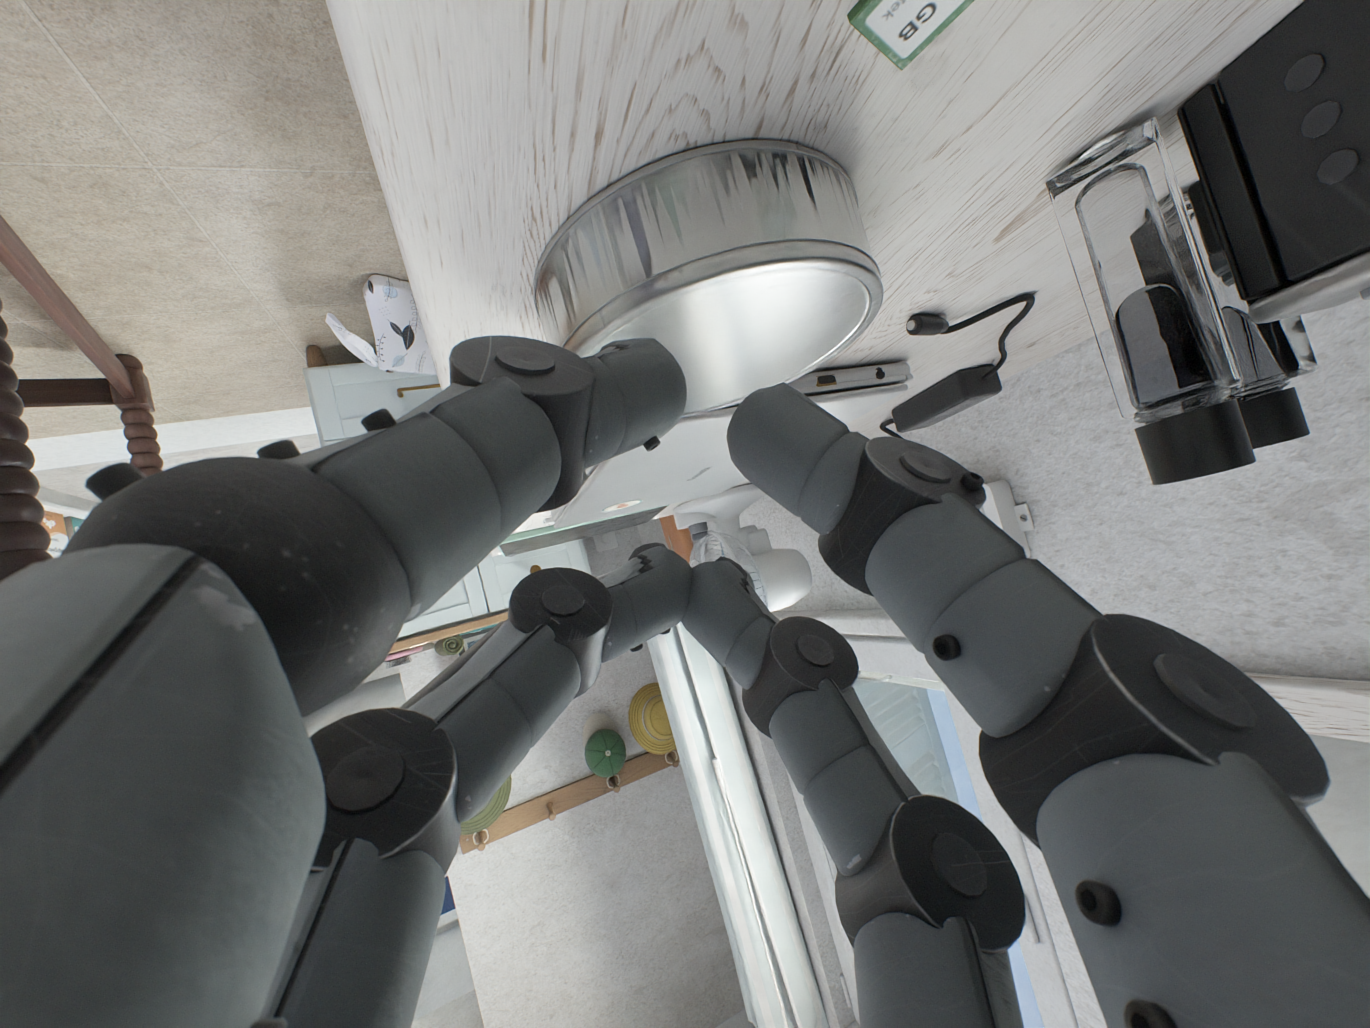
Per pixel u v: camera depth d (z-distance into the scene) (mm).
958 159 168
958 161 169
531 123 115
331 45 741
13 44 648
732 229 133
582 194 139
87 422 1474
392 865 51
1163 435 179
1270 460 392
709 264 132
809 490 70
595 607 83
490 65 101
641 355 73
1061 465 531
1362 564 362
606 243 140
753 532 877
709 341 172
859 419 556
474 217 137
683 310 146
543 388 56
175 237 974
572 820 1839
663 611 93
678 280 133
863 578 68
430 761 58
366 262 1166
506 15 93
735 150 135
